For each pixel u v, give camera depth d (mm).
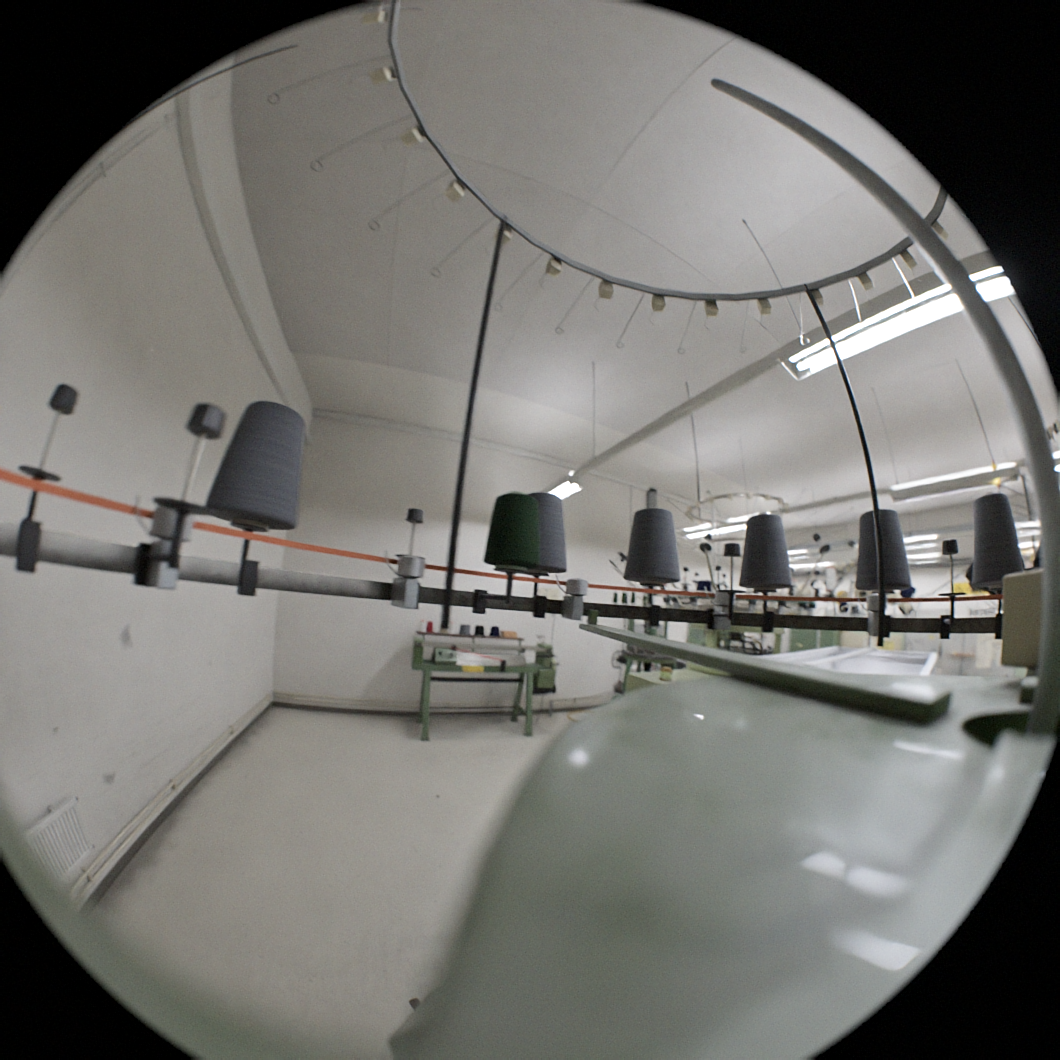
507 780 3094
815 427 3123
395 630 4680
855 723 134
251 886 1125
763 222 1105
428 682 4087
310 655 4228
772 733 146
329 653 4325
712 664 350
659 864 64
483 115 812
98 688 958
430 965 950
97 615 1003
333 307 2395
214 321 1518
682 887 54
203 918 729
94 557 244
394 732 3969
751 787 95
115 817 806
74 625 822
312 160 951
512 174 1231
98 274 421
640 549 931
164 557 270
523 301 2374
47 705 557
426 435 5028
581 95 626
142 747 1259
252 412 469
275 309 2289
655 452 4966
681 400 3430
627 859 68
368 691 4470
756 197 948
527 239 602
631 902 52
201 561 405
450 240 1778
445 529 5044
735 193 990
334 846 1739
